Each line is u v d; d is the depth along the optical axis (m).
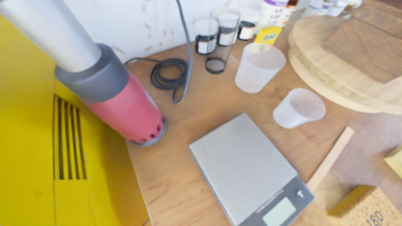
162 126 0.260
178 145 0.266
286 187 0.207
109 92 0.123
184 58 0.396
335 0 0.468
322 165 0.238
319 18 0.395
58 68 0.106
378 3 0.200
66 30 0.081
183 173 0.240
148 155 0.256
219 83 0.345
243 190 0.200
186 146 0.265
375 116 0.292
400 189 0.214
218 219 0.204
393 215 0.175
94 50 0.104
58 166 0.163
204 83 0.346
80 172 0.194
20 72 0.164
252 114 0.299
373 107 0.249
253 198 0.194
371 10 0.211
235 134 0.245
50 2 0.068
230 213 0.185
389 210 0.179
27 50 0.191
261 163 0.219
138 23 0.333
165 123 0.274
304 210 0.206
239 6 0.437
